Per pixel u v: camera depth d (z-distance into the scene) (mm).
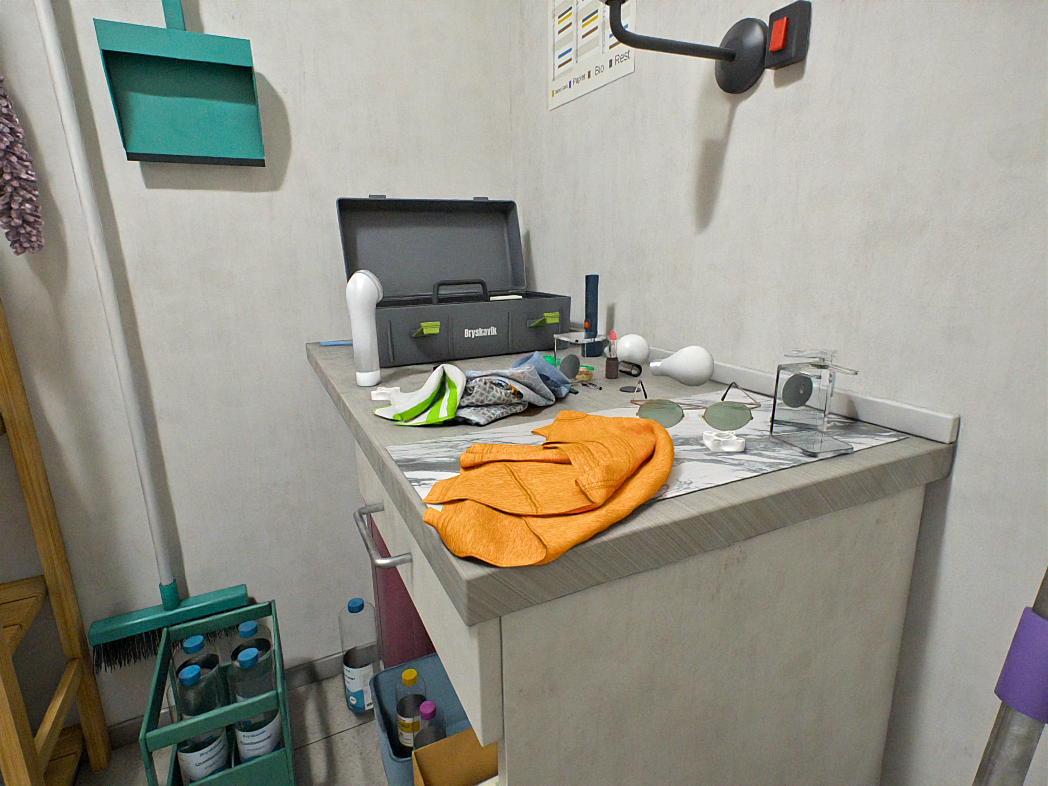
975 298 549
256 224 1196
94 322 1116
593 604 430
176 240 1143
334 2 1171
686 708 505
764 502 472
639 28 925
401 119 1273
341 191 1252
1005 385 536
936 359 586
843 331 672
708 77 808
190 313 1180
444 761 1017
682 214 887
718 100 797
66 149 1044
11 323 1064
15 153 976
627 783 492
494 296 1255
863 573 580
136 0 1041
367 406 758
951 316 569
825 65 653
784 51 672
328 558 1425
